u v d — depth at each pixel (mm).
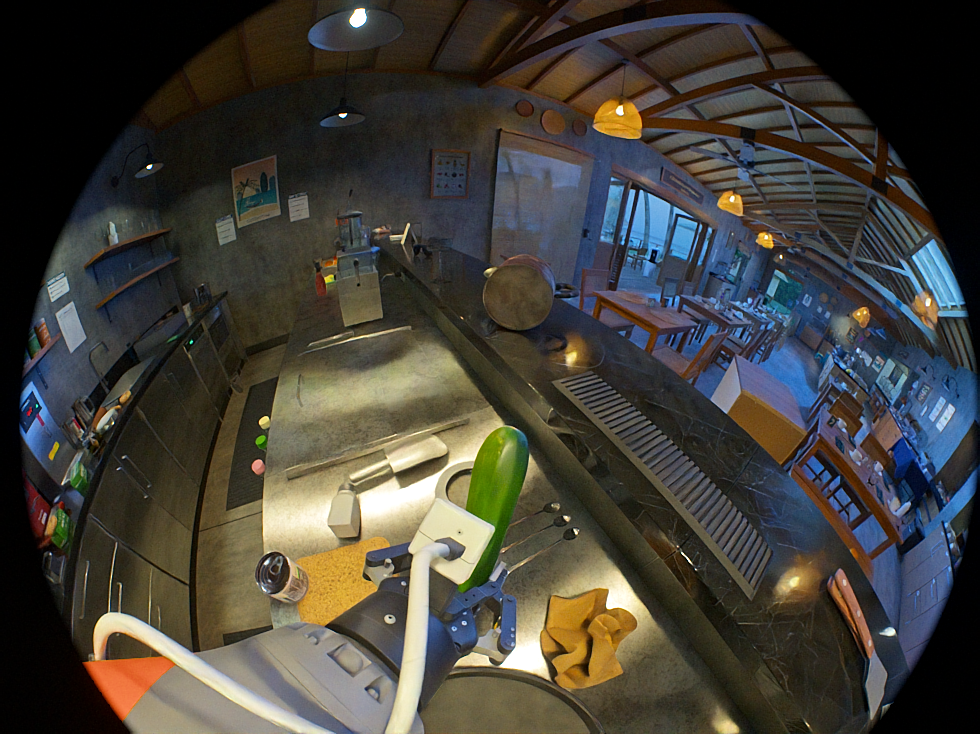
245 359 2356
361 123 1499
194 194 983
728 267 5927
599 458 360
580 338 621
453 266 1059
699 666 285
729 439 412
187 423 1119
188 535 863
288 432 576
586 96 1863
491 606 208
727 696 227
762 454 390
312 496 481
